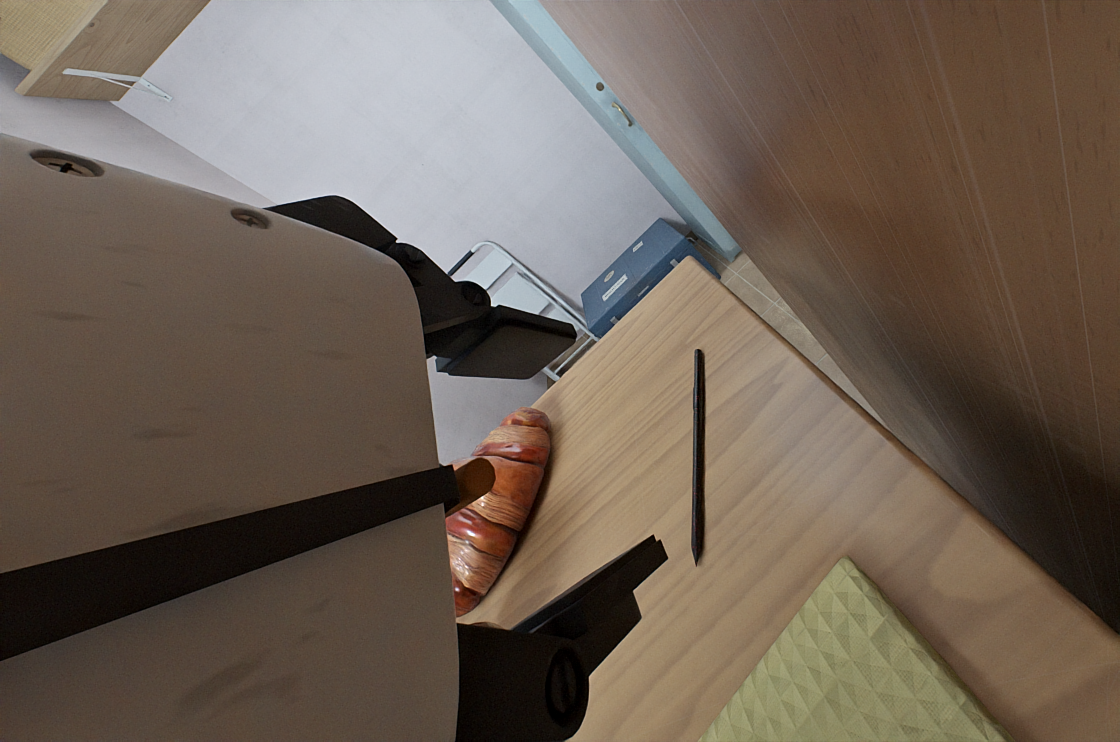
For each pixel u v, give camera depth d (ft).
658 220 6.542
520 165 5.845
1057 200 0.256
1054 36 0.188
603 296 5.947
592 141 6.042
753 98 0.478
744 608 0.489
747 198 0.857
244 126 4.687
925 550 0.413
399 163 5.342
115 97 4.209
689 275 1.135
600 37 0.794
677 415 0.791
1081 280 0.292
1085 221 0.252
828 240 0.657
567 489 0.867
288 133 4.843
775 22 0.339
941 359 0.670
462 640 0.178
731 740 0.388
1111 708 0.289
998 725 0.313
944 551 0.403
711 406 0.746
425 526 0.179
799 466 0.560
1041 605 0.341
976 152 0.277
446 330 0.353
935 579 0.394
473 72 5.207
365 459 0.172
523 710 0.181
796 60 0.357
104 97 4.110
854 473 0.507
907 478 0.465
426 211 5.681
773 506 0.547
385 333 0.227
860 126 0.357
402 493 0.174
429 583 0.165
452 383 5.090
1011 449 0.751
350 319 0.212
